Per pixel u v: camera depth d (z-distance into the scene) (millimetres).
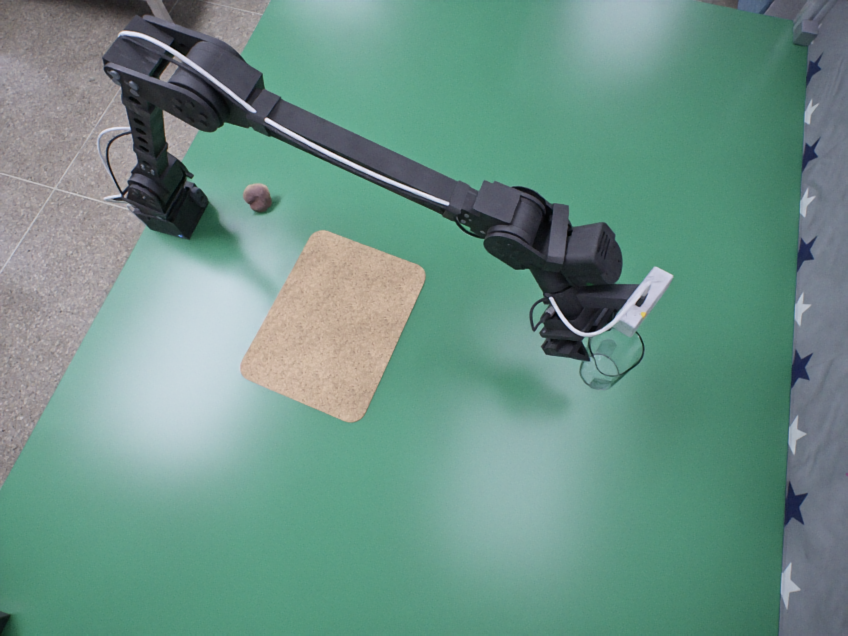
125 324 963
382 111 1136
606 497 857
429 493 859
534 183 1071
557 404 911
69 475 869
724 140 1108
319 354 940
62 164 2040
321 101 1146
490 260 1009
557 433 893
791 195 1060
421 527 841
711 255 1012
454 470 872
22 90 2169
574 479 867
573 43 1205
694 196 1059
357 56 1191
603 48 1199
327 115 1132
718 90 1156
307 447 885
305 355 939
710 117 1130
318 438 890
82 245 1914
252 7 2335
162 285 991
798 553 793
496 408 908
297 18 1233
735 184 1070
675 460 877
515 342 950
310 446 886
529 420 901
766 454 881
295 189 1066
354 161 580
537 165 1086
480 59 1188
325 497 857
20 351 1772
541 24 1226
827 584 723
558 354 690
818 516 774
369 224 1037
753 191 1064
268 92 574
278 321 962
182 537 836
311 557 825
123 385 923
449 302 978
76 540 834
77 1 2349
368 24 1226
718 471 871
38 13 2323
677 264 1006
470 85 1161
